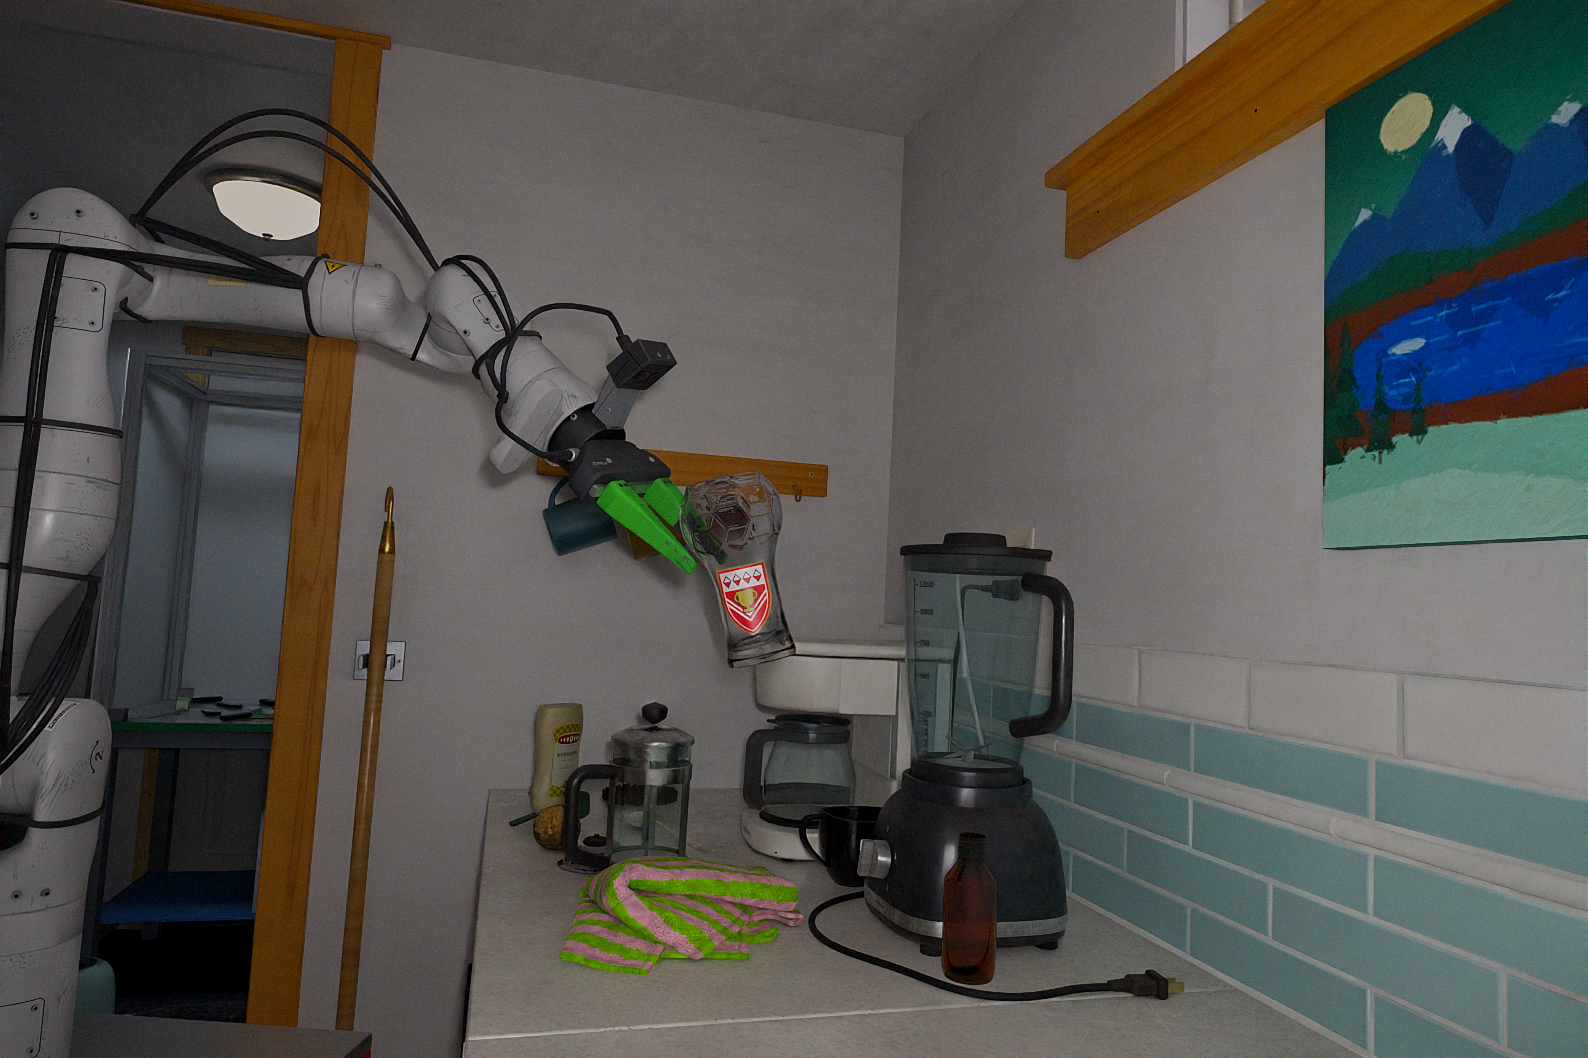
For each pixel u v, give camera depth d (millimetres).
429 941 1511
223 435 3483
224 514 3468
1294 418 852
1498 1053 634
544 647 1585
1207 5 1061
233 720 2943
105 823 2798
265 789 3557
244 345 3619
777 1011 756
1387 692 731
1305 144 862
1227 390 936
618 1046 684
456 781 1536
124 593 2864
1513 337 646
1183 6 1061
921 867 904
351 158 1538
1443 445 689
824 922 973
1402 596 737
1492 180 668
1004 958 897
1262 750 848
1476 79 685
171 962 3120
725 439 1688
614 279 1654
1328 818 771
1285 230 878
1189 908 924
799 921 955
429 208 1581
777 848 1189
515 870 1100
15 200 2778
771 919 975
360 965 1483
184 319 917
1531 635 642
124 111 2206
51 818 776
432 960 1510
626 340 856
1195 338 986
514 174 1621
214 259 916
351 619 1511
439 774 1530
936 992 809
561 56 1598
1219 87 947
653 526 826
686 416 1672
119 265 837
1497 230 662
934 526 1564
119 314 892
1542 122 637
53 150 2432
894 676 1227
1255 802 844
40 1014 777
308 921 1468
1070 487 1189
